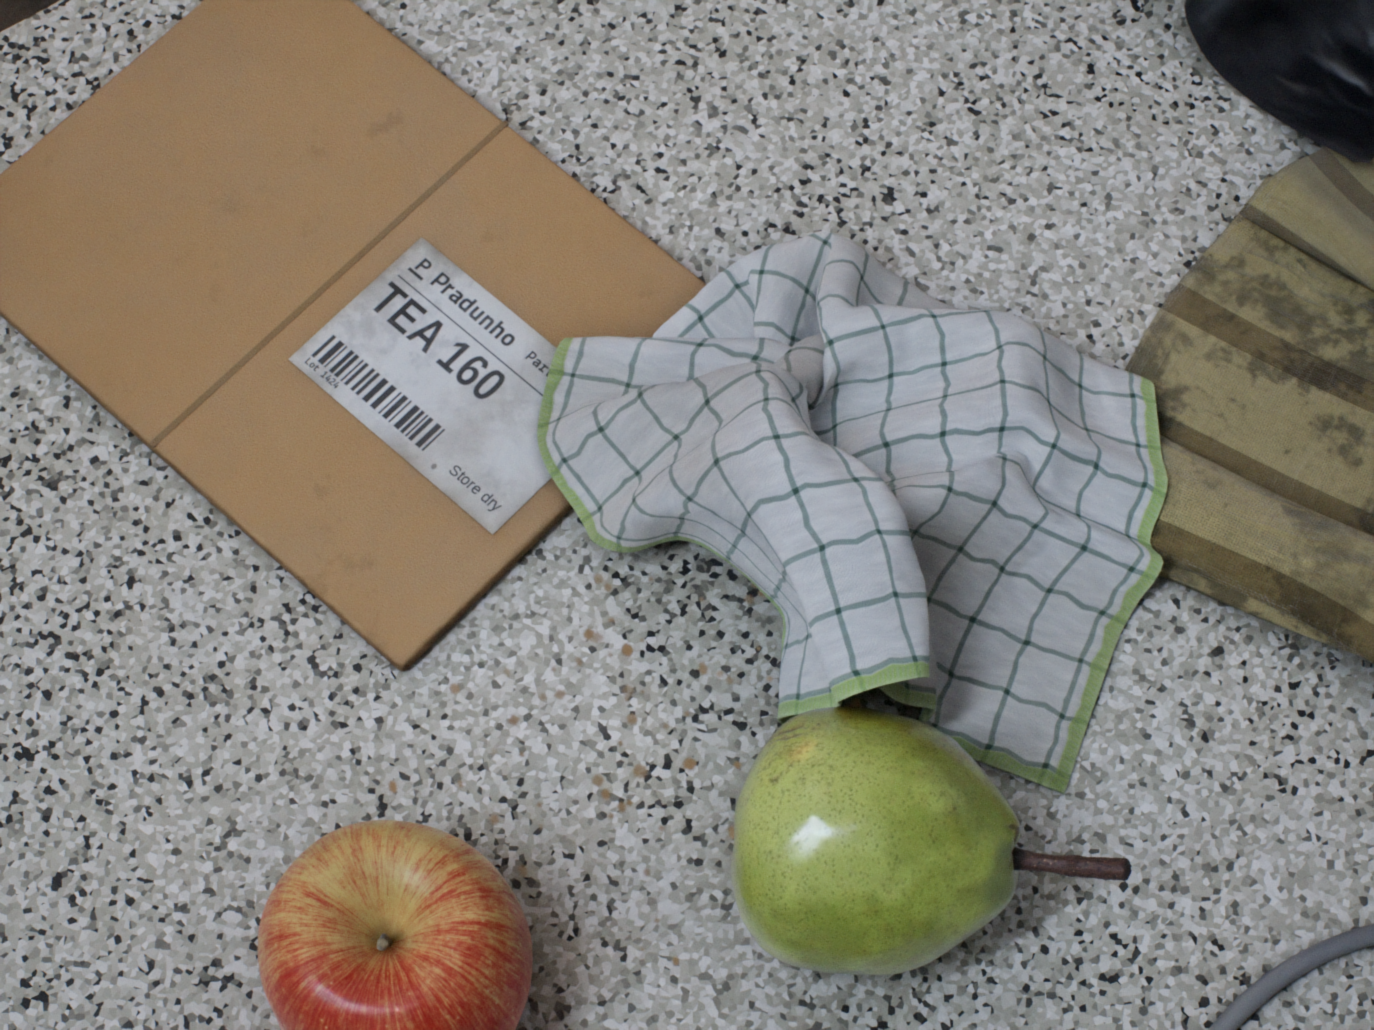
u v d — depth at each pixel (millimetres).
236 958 830
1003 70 956
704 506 828
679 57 958
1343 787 850
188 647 870
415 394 898
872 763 776
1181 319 915
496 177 931
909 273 924
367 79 947
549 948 831
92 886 839
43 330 908
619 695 863
